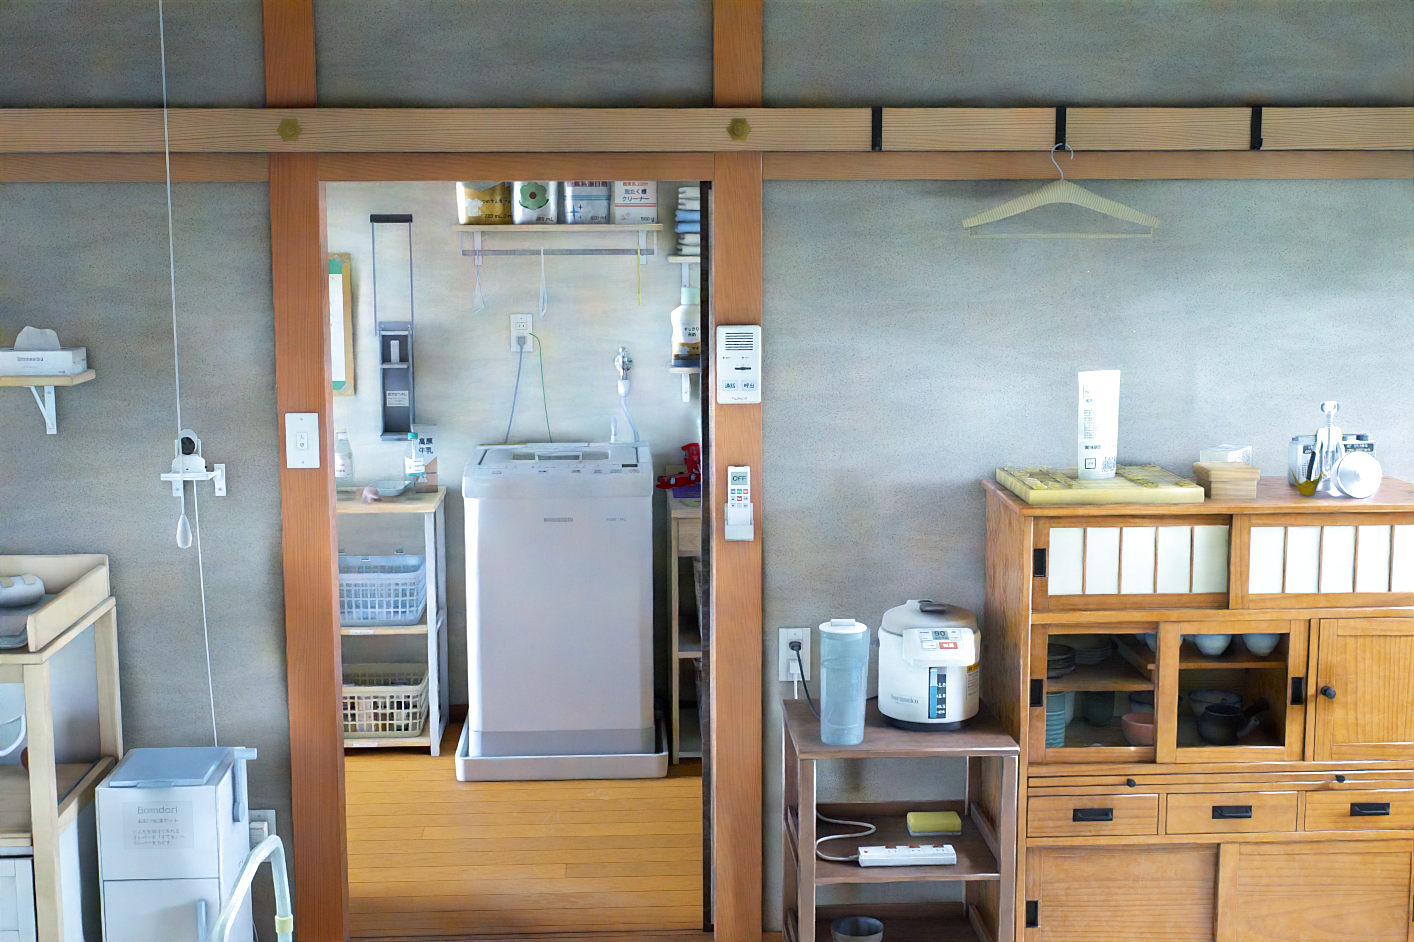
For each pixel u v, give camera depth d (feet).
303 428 13.078
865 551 13.490
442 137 12.770
